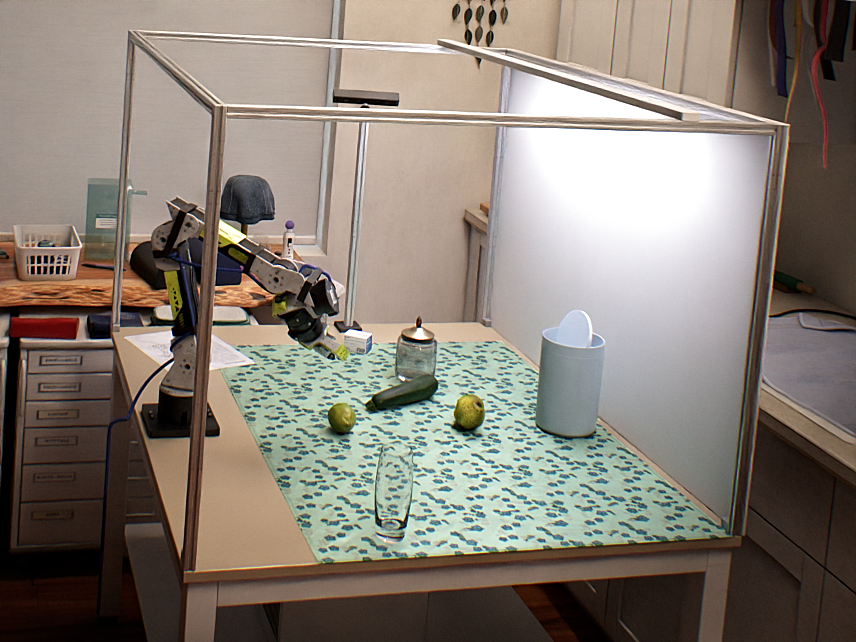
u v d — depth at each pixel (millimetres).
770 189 2169
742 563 2538
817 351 2783
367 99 3159
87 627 3111
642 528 2232
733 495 2234
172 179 3906
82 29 3790
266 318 3939
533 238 3114
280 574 2013
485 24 4004
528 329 3117
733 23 3068
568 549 2145
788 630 2383
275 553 2049
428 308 4066
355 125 3939
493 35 4005
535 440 2593
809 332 2935
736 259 2288
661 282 2531
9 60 3749
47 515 3310
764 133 2153
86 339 3286
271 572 2009
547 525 2217
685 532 2229
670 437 2472
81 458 3316
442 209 4039
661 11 3405
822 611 2280
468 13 3974
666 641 2802
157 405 2594
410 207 4012
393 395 2699
